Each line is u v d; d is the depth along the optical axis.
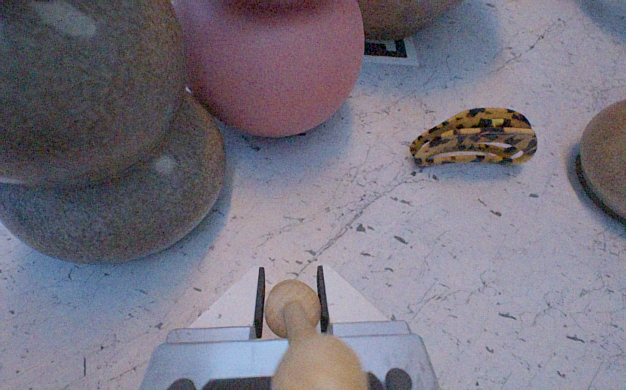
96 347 0.212
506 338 0.237
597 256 0.277
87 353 0.210
